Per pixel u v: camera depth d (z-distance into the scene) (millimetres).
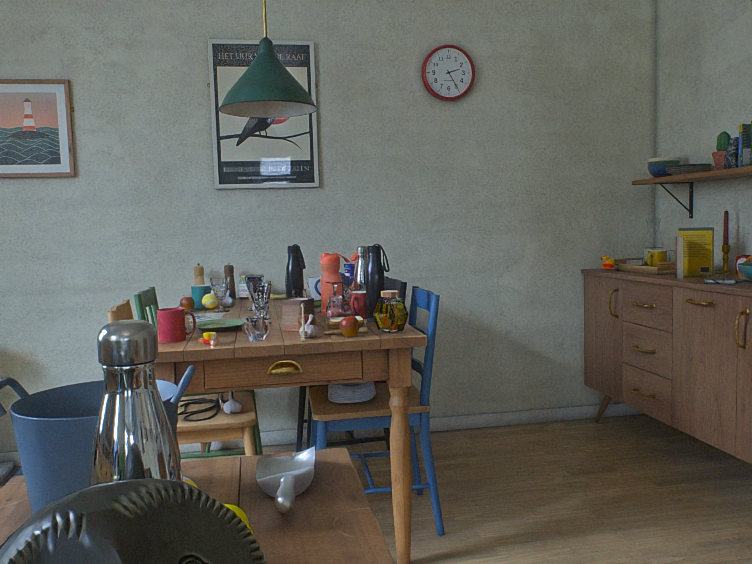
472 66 3383
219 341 2036
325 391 2564
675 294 2779
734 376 2454
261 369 2007
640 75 3585
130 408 493
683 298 2728
